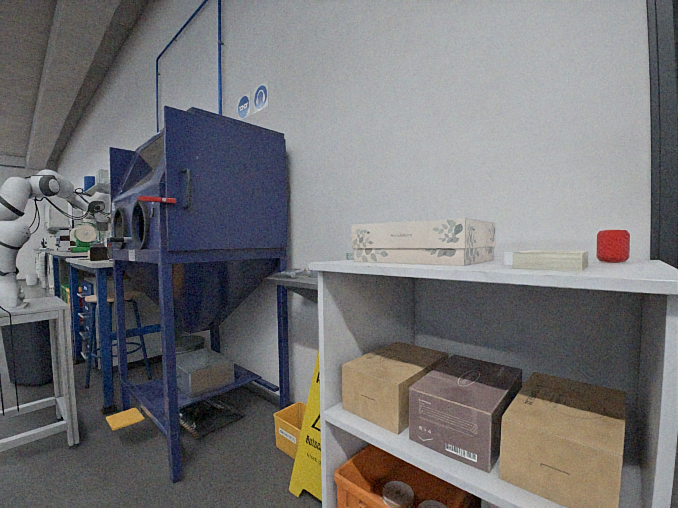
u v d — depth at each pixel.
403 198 1.223
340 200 1.445
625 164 0.776
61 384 1.635
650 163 0.743
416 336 1.188
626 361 0.776
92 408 1.779
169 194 1.175
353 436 0.932
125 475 1.249
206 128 1.275
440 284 1.115
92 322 2.039
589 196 0.831
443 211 1.115
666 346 0.393
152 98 3.122
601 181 0.812
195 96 2.438
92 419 1.663
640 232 0.762
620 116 0.778
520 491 0.544
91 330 2.038
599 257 0.685
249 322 2.013
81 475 1.240
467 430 0.616
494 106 0.985
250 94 1.913
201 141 1.261
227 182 1.349
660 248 0.732
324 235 1.523
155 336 2.487
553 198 0.888
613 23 0.774
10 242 1.317
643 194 0.755
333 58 1.440
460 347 1.074
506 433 0.567
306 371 1.653
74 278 2.451
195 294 1.401
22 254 8.577
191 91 2.486
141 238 1.579
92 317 2.038
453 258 0.666
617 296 0.786
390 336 1.070
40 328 2.036
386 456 1.031
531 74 0.910
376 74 1.283
